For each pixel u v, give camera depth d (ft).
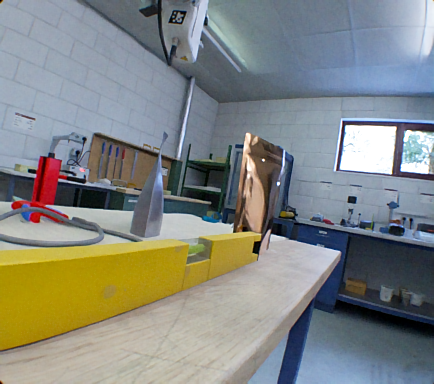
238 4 6.379
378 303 7.236
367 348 5.738
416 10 4.942
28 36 5.817
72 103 7.256
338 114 10.460
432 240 6.913
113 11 7.321
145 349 0.455
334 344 5.824
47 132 6.762
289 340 2.348
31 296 0.379
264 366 4.621
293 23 6.720
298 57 8.343
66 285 0.436
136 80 9.103
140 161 9.654
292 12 6.294
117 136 8.791
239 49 8.544
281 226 10.952
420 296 7.043
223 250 1.002
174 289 0.741
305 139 11.110
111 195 6.983
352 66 8.130
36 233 1.070
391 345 5.957
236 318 0.660
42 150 6.718
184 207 8.989
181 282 0.769
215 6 6.584
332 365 4.885
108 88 8.195
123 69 8.557
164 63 10.124
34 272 0.382
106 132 8.400
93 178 8.087
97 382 0.341
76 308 0.459
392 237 7.017
